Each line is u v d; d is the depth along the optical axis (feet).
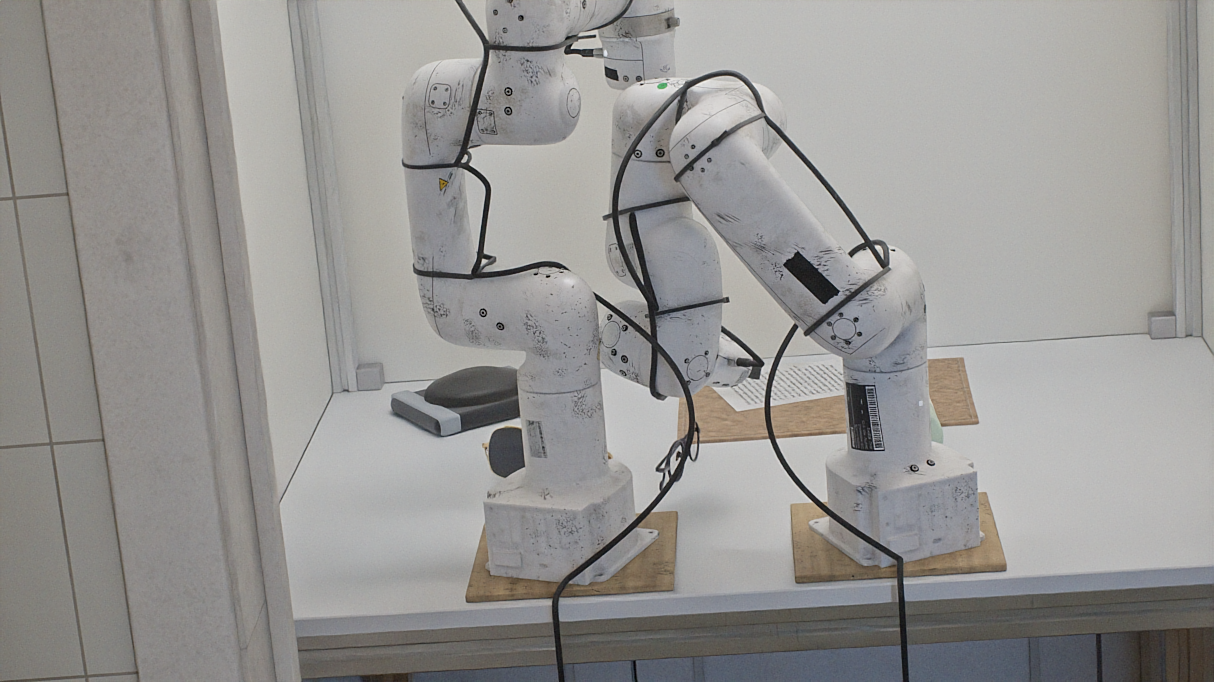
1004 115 9.832
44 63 4.802
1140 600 7.807
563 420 7.942
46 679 5.155
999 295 10.035
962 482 7.875
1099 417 9.124
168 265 4.867
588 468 8.007
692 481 8.831
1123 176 9.877
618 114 7.935
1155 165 9.859
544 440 7.972
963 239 9.978
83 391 4.982
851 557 7.943
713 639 7.913
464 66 7.803
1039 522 8.184
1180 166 9.756
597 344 7.974
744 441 9.194
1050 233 9.955
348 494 8.999
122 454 4.976
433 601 7.965
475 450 9.349
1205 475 8.469
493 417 9.605
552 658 7.955
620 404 9.733
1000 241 9.973
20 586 5.099
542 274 7.915
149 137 4.798
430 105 7.806
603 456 8.054
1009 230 9.959
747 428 9.289
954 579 7.786
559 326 7.853
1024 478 8.585
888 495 7.794
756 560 8.071
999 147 9.868
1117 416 9.118
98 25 4.740
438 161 7.903
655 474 8.932
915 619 7.897
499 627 7.934
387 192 10.037
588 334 7.909
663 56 8.346
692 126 7.536
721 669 10.815
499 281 7.946
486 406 9.611
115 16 4.735
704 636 7.935
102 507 5.049
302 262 9.714
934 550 7.898
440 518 8.684
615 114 7.952
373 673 7.999
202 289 4.951
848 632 7.883
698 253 7.910
